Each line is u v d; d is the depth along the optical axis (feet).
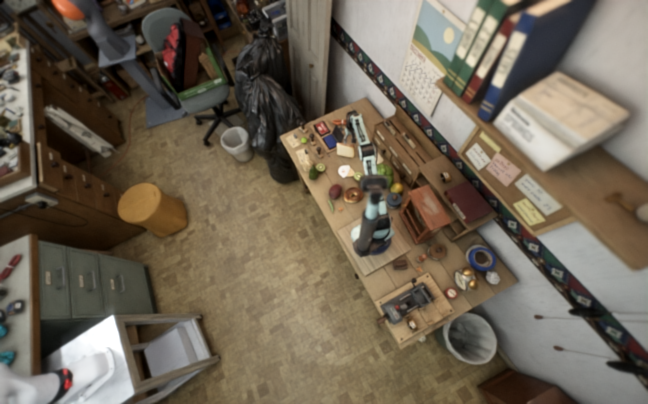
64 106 7.353
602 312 2.597
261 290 6.608
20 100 5.761
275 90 5.317
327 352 5.922
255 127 5.842
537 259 3.375
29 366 3.681
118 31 9.001
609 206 1.985
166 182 8.207
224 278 6.821
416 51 3.543
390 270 4.113
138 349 5.583
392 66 4.224
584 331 3.275
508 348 5.164
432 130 4.072
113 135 8.645
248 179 7.941
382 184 2.043
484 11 1.939
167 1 8.170
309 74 6.341
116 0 8.250
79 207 5.776
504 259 3.966
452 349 4.815
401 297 3.870
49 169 5.196
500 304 4.660
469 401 5.338
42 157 5.189
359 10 4.328
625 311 2.688
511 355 5.192
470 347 5.306
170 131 9.041
